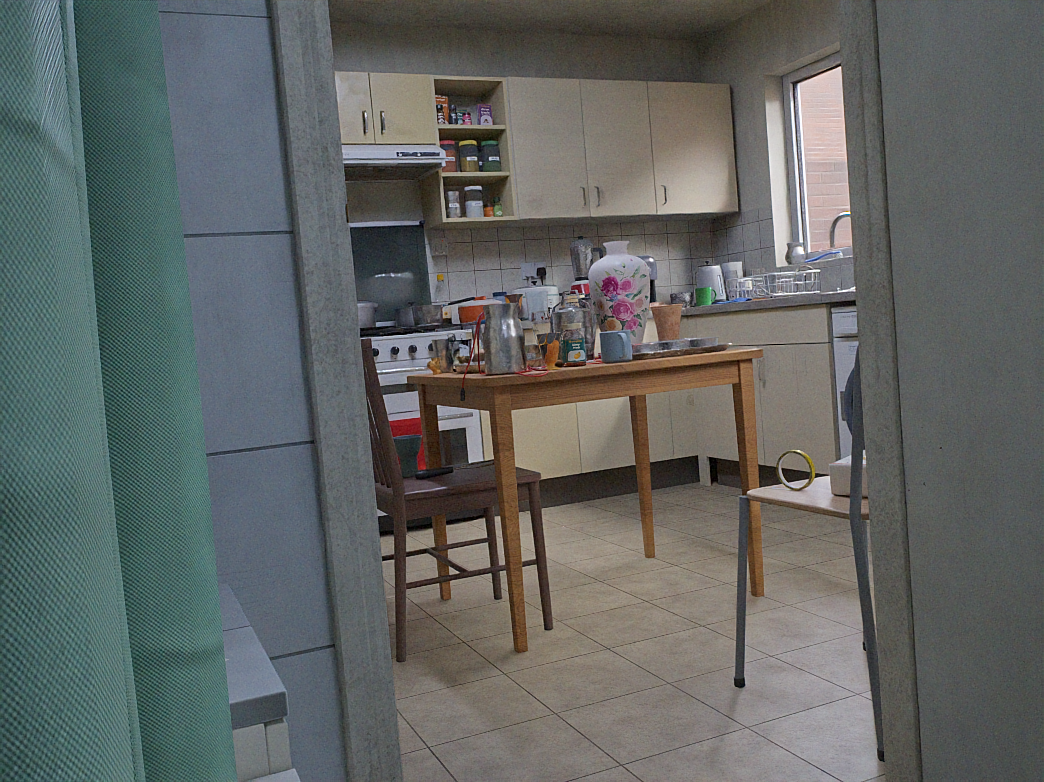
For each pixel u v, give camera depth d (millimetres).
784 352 4140
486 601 3058
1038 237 1235
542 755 1916
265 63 1097
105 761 129
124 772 138
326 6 1161
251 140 1093
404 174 4602
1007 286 1287
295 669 1128
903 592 1574
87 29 234
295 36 1092
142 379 240
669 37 5351
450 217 4635
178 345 246
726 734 1940
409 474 2827
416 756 1962
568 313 2931
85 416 133
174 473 244
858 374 1745
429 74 4492
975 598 1395
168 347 243
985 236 1312
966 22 1305
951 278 1375
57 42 136
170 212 246
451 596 3153
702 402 4760
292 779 709
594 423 4603
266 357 1106
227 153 1082
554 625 2750
